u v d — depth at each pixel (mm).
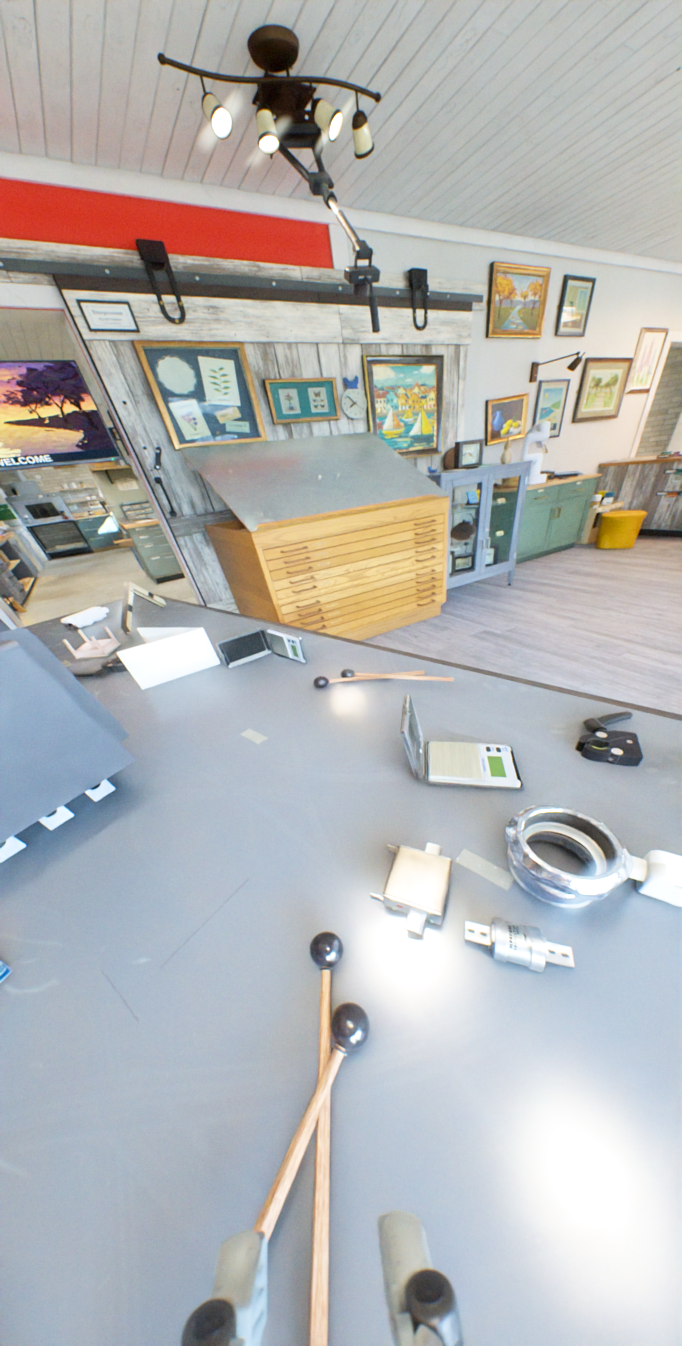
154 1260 177
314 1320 157
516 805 379
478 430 3149
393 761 454
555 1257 167
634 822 348
